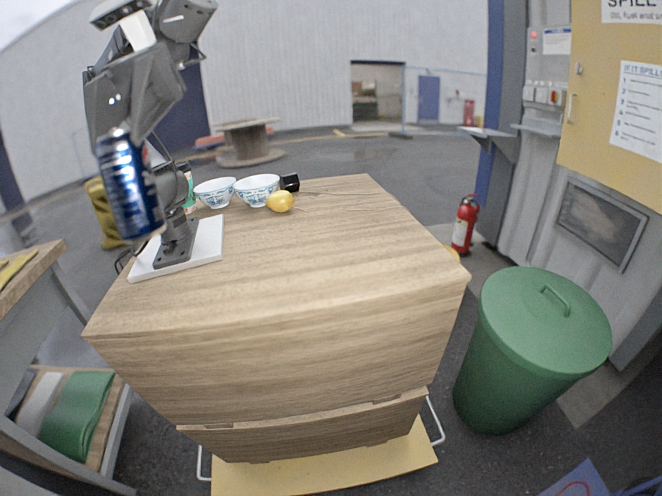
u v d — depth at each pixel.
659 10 0.211
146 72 0.181
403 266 0.403
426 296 0.377
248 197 0.594
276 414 0.485
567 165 0.791
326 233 0.503
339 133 7.852
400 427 0.674
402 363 0.466
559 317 0.583
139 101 0.188
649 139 0.431
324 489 0.619
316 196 0.673
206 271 0.413
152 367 0.342
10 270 0.410
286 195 0.572
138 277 0.387
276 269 0.411
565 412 0.800
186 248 0.434
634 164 0.509
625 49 0.390
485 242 2.013
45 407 0.583
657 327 0.619
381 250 0.444
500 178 1.612
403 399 0.555
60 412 0.583
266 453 0.625
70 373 0.787
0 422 0.214
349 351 0.407
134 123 0.193
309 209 0.606
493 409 0.706
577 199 1.026
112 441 0.600
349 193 0.683
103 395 0.734
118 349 0.308
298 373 0.413
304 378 0.425
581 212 1.046
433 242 0.459
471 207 1.703
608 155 0.600
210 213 0.630
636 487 0.328
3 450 0.340
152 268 0.401
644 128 0.437
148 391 0.374
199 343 0.332
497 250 1.925
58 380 0.720
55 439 0.478
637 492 0.312
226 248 0.474
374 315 0.373
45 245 0.545
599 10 0.400
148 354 0.325
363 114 11.996
